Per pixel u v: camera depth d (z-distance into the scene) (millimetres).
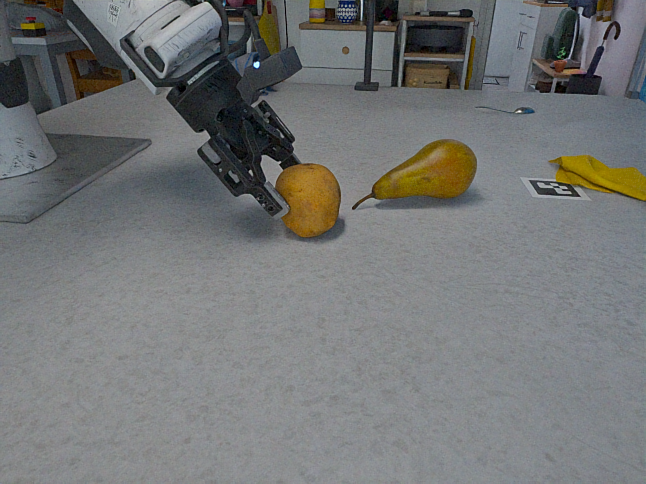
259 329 383
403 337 377
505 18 5642
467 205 601
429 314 403
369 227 544
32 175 649
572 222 562
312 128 906
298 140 837
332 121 952
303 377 337
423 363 351
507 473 273
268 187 487
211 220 555
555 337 379
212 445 287
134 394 322
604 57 3292
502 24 5676
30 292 424
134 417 305
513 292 433
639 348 368
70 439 290
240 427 299
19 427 297
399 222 556
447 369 346
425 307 412
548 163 745
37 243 503
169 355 356
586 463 279
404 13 2203
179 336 375
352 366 348
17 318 392
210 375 338
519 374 342
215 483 266
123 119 948
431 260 481
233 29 2549
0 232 523
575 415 310
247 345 366
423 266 471
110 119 946
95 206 586
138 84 1262
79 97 3151
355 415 308
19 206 561
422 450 286
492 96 1180
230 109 491
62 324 386
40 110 3482
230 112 492
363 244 509
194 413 308
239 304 412
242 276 451
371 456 282
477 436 295
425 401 319
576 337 379
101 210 576
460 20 1996
